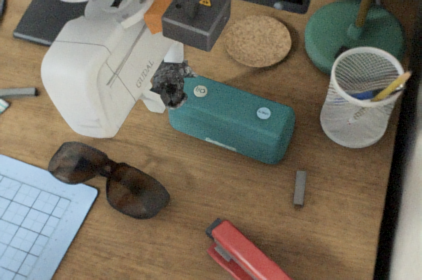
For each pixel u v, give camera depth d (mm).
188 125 846
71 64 535
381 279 860
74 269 790
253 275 754
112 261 795
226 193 838
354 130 880
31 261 792
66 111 561
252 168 856
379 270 893
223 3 547
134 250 802
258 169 855
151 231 814
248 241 753
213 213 825
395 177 946
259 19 969
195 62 941
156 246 804
